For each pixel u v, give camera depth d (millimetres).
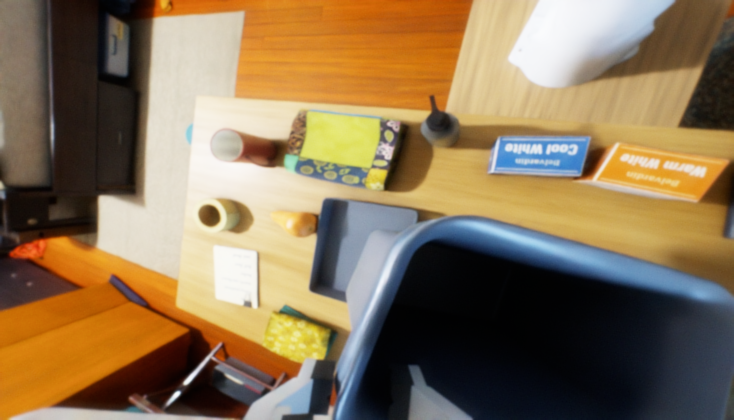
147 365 1559
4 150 1317
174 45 1560
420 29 1079
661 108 411
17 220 1705
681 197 277
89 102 1510
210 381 1719
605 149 311
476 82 497
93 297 1895
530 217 383
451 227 104
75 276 2347
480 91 496
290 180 523
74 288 2218
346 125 425
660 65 405
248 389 1683
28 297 2018
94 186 1651
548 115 464
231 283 611
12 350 1420
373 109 444
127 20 1674
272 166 484
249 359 1695
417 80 1109
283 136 515
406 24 1095
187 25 1505
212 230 568
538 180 374
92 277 2247
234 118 552
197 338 1854
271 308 585
